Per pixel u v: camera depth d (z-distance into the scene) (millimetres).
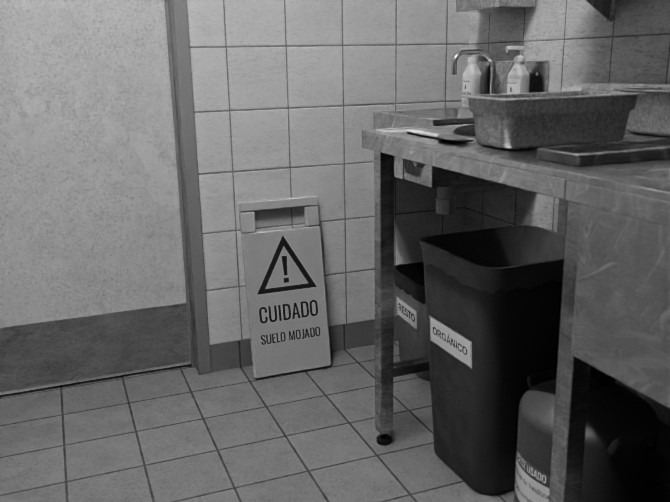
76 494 1834
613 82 1965
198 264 2425
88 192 2326
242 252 2443
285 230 2471
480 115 1427
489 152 1365
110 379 2497
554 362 1744
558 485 1279
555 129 1383
